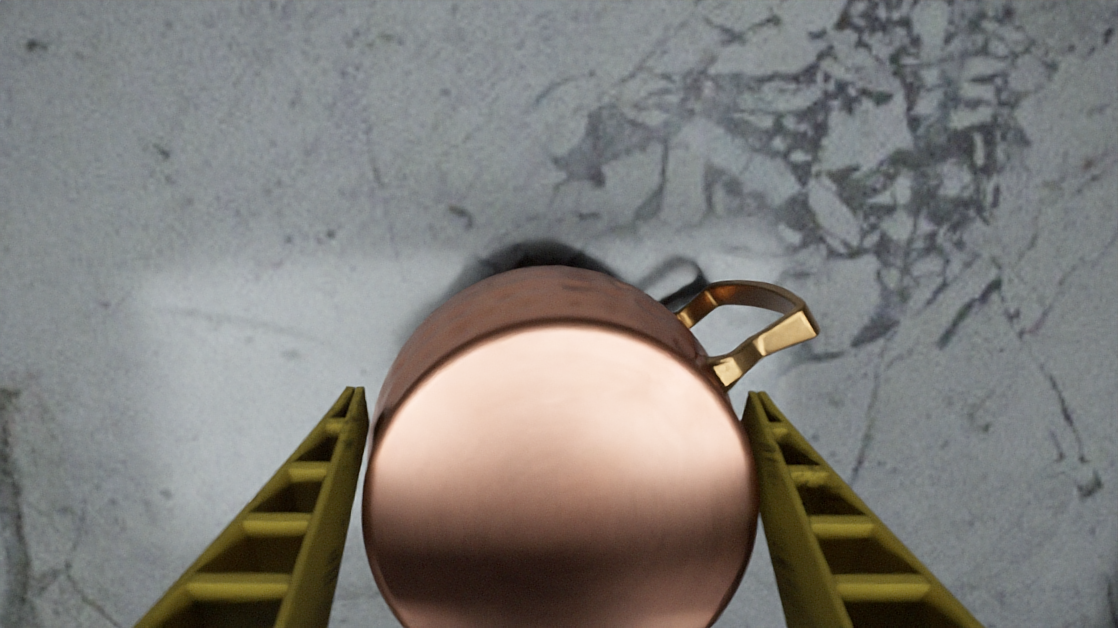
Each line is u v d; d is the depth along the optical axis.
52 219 0.236
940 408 0.263
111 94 0.232
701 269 0.251
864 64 0.245
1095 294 0.261
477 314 0.170
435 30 0.236
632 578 0.159
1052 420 0.266
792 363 0.257
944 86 0.248
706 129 0.245
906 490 0.266
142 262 0.240
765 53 0.243
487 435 0.153
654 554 0.159
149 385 0.245
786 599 0.147
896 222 0.253
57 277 0.239
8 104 0.231
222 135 0.236
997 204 0.254
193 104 0.234
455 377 0.151
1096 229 0.257
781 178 0.249
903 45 0.245
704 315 0.240
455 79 0.238
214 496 0.252
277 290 0.244
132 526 0.251
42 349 0.242
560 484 0.156
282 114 0.236
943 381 0.262
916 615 0.134
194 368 0.245
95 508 0.250
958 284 0.257
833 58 0.244
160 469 0.249
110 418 0.246
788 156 0.248
